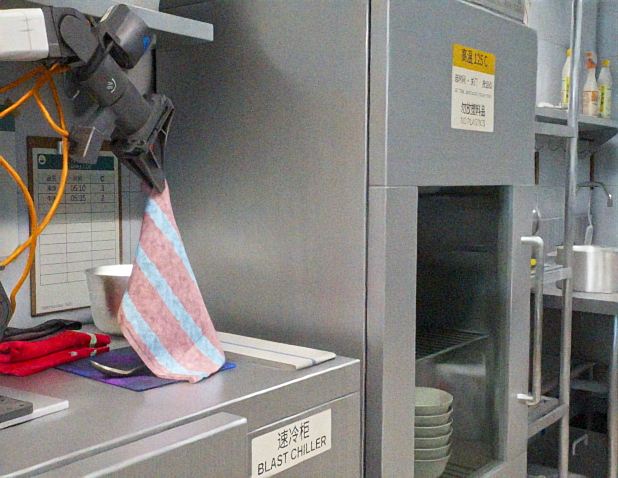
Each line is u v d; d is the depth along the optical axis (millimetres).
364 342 1480
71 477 862
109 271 1658
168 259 1245
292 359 1335
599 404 4363
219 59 1674
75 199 1682
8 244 1568
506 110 1828
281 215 1590
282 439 1226
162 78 1790
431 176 1563
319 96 1512
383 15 1414
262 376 1267
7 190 1561
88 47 1102
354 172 1470
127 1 1493
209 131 1705
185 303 1262
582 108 3840
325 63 1499
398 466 1515
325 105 1504
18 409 1017
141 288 1232
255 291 1646
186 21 1517
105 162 1738
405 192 1486
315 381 1288
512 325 1919
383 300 1448
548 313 3340
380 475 1474
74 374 1277
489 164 1771
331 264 1516
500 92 1797
